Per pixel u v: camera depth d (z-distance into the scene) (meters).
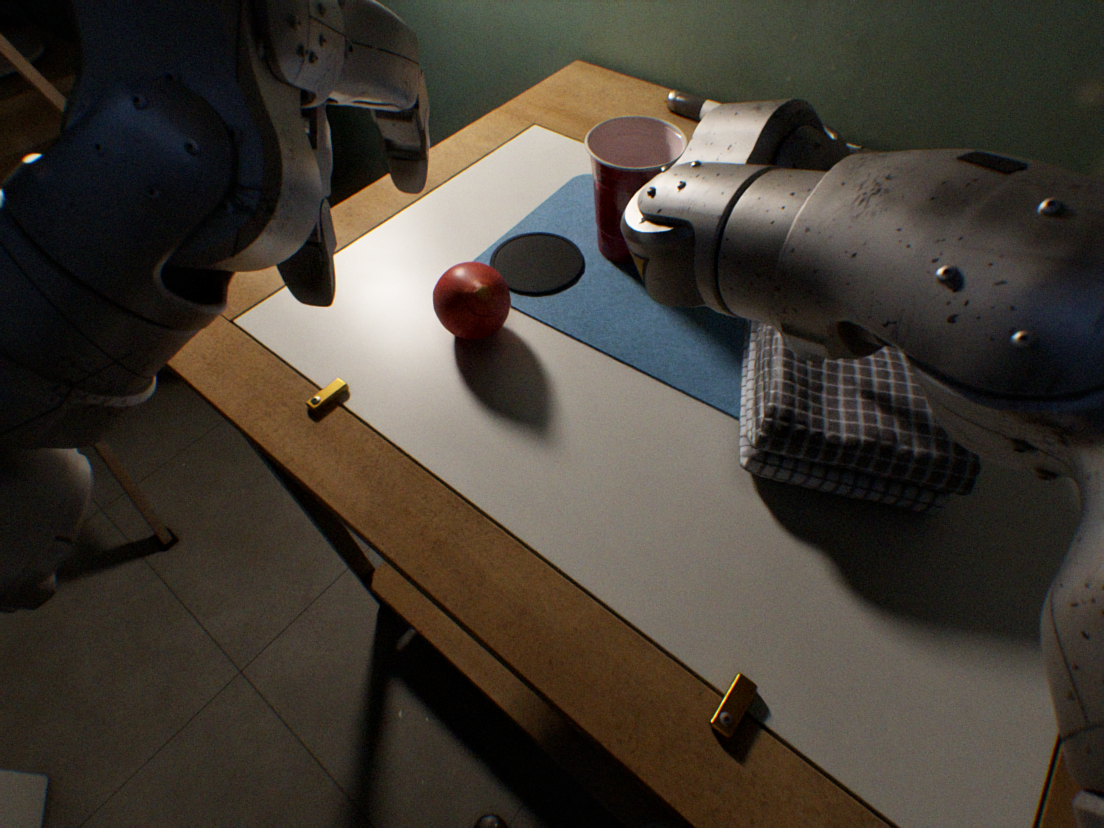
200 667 1.203
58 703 1.171
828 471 0.422
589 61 0.905
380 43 0.227
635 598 0.404
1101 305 0.133
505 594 0.408
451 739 1.109
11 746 1.128
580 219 0.659
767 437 0.405
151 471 1.492
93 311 0.157
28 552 0.182
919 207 0.166
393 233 0.659
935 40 0.624
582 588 0.413
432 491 0.459
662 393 0.510
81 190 0.146
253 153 0.155
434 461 0.476
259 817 1.046
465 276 0.500
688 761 0.345
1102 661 0.117
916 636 0.383
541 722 0.942
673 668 0.376
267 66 0.163
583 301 0.579
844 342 0.198
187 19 0.144
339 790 1.066
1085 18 0.546
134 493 1.244
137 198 0.148
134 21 0.144
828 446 0.397
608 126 0.560
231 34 0.147
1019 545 0.418
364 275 0.617
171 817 1.051
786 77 0.741
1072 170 0.622
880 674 0.370
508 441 0.485
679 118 0.789
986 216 0.154
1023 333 0.139
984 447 0.176
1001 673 0.368
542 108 0.818
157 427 1.575
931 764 0.341
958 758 0.342
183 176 0.148
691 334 0.548
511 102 0.831
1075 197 0.146
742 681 0.363
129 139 0.144
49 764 1.108
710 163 0.242
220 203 0.156
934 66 0.639
